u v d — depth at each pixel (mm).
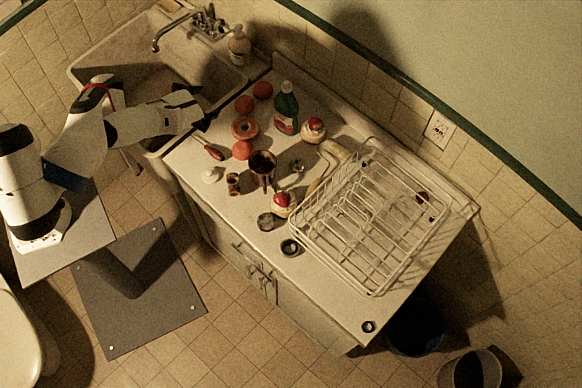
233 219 1290
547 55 751
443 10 876
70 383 1840
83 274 2069
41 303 2005
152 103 1071
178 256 2125
